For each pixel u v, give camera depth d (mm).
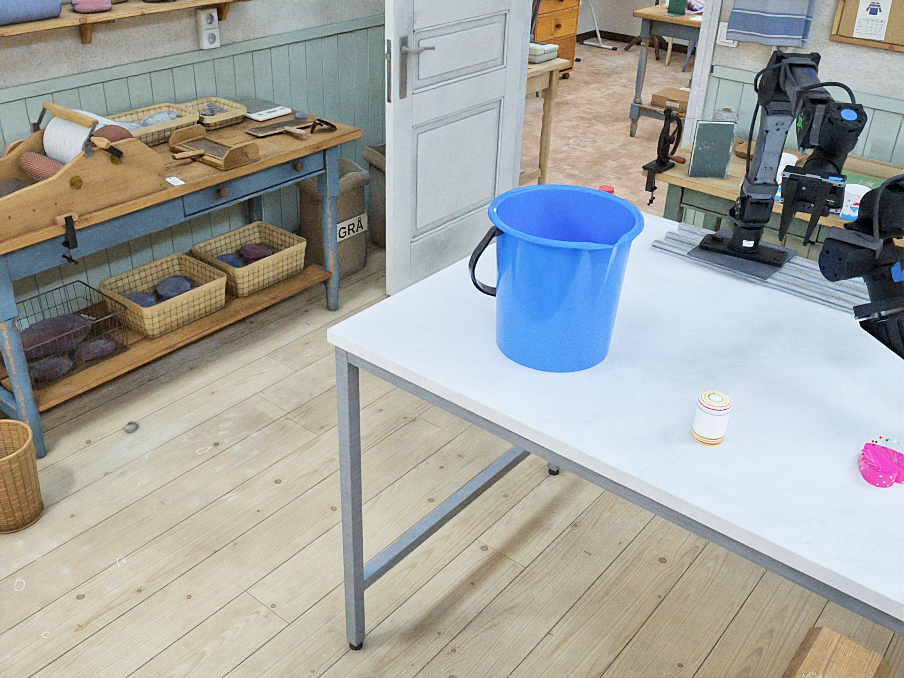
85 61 2964
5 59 2756
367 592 2312
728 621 2260
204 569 2365
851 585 1178
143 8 2809
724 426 1405
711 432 1405
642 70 5513
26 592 2275
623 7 8120
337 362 1741
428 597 2303
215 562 2388
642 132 5833
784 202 1470
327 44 3787
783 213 1471
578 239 1695
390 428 2935
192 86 3330
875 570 1189
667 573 2401
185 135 2992
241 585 2320
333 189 3346
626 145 5586
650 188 3023
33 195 2356
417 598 2299
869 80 3008
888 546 1230
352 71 3959
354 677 2082
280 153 2987
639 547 2484
